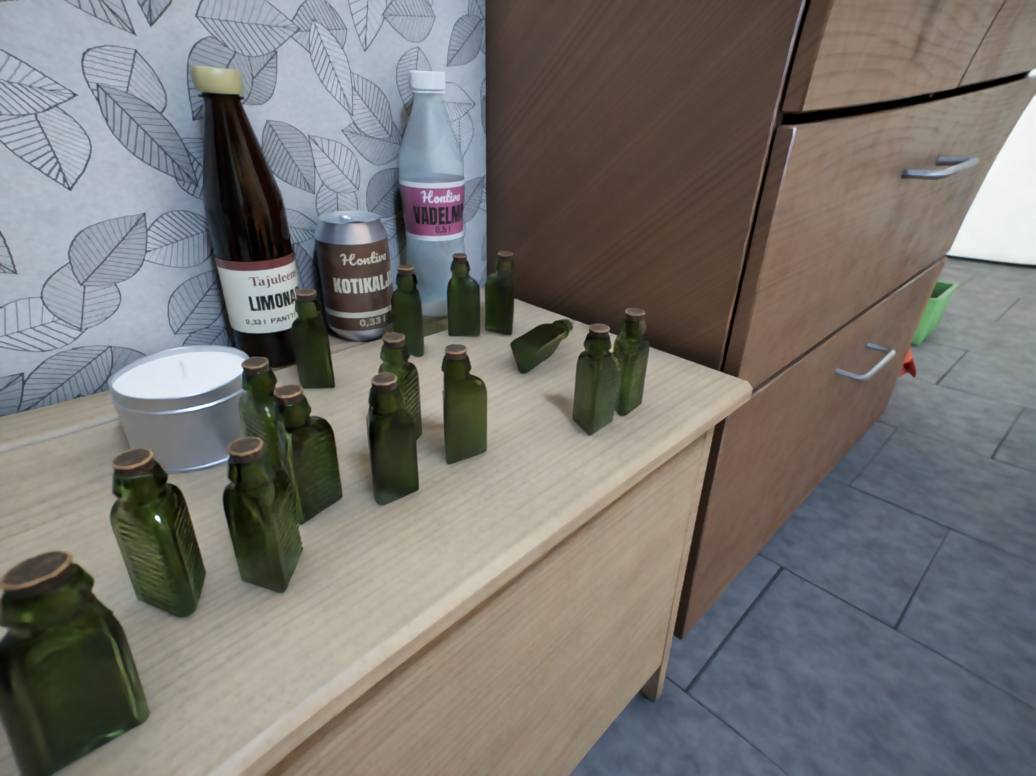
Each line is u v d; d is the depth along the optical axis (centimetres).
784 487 84.2
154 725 24.8
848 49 47.0
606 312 64.0
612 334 61.4
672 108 51.8
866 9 46.5
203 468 39.2
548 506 36.7
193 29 46.0
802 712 73.9
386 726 34.1
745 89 47.3
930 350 171.3
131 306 48.8
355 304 55.7
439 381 51.1
